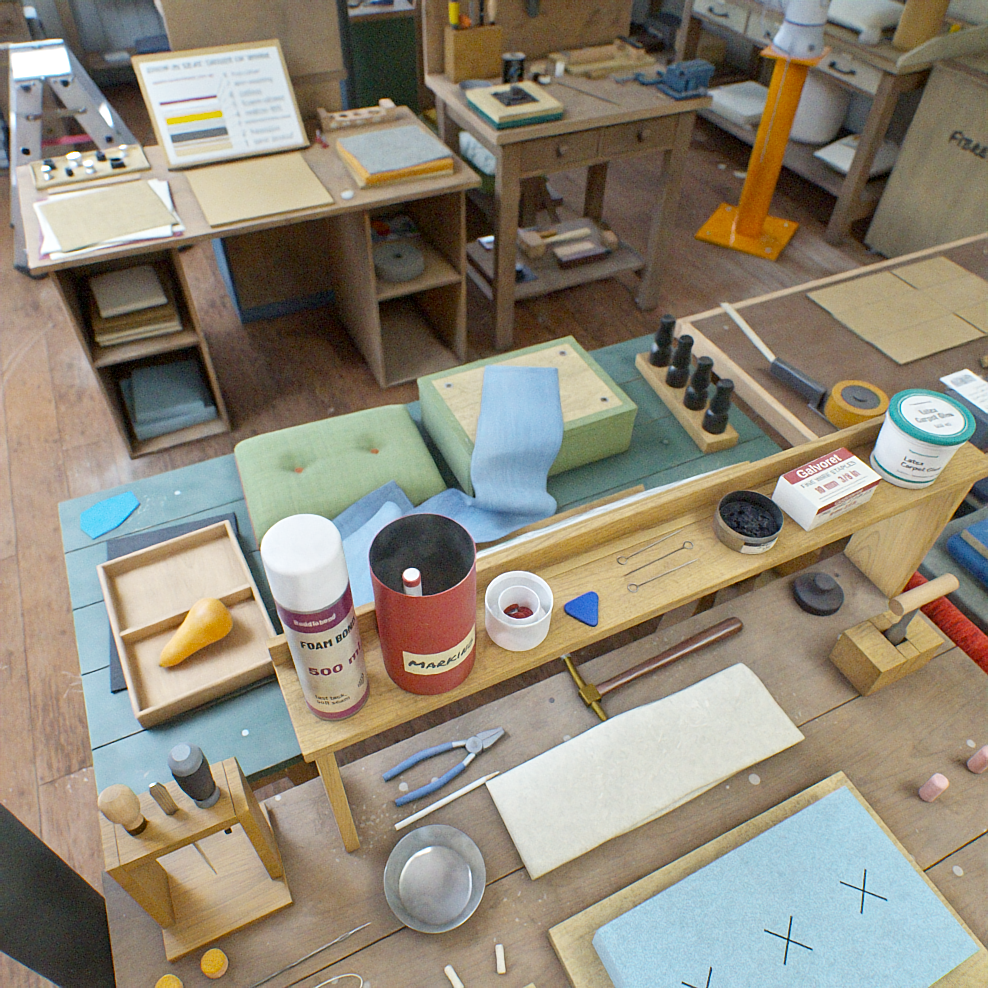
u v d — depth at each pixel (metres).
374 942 0.897
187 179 2.393
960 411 0.962
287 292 3.144
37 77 2.930
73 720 1.974
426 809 0.994
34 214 2.223
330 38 2.594
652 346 1.660
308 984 0.865
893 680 1.132
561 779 1.009
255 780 1.085
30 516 2.443
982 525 1.355
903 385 1.659
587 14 2.880
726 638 1.188
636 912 0.856
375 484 1.357
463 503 1.398
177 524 1.378
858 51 3.251
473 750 1.046
